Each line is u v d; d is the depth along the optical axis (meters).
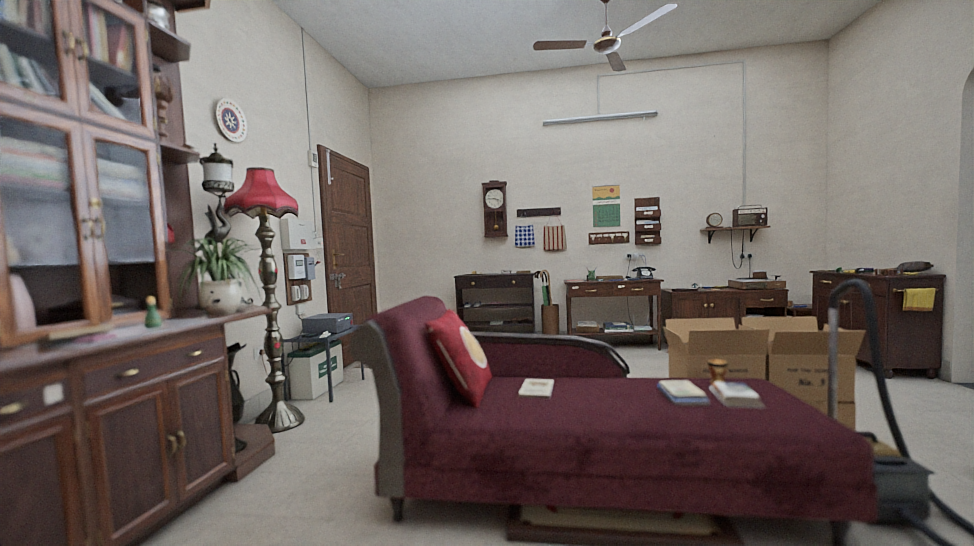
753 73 4.326
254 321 2.916
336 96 4.188
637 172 4.568
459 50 4.126
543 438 1.529
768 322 2.466
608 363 2.172
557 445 1.516
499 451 1.550
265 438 2.340
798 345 2.123
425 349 1.762
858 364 3.558
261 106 3.057
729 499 1.446
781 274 4.426
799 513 1.415
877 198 3.651
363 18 3.508
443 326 1.805
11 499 1.196
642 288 4.255
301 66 3.587
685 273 4.570
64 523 1.324
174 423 1.713
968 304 2.978
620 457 1.484
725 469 1.433
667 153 4.508
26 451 1.233
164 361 1.677
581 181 4.664
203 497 1.922
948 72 2.983
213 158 2.271
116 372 1.489
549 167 4.705
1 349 1.362
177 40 2.076
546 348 2.215
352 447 2.381
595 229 4.679
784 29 3.973
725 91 4.378
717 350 2.191
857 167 3.872
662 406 1.686
